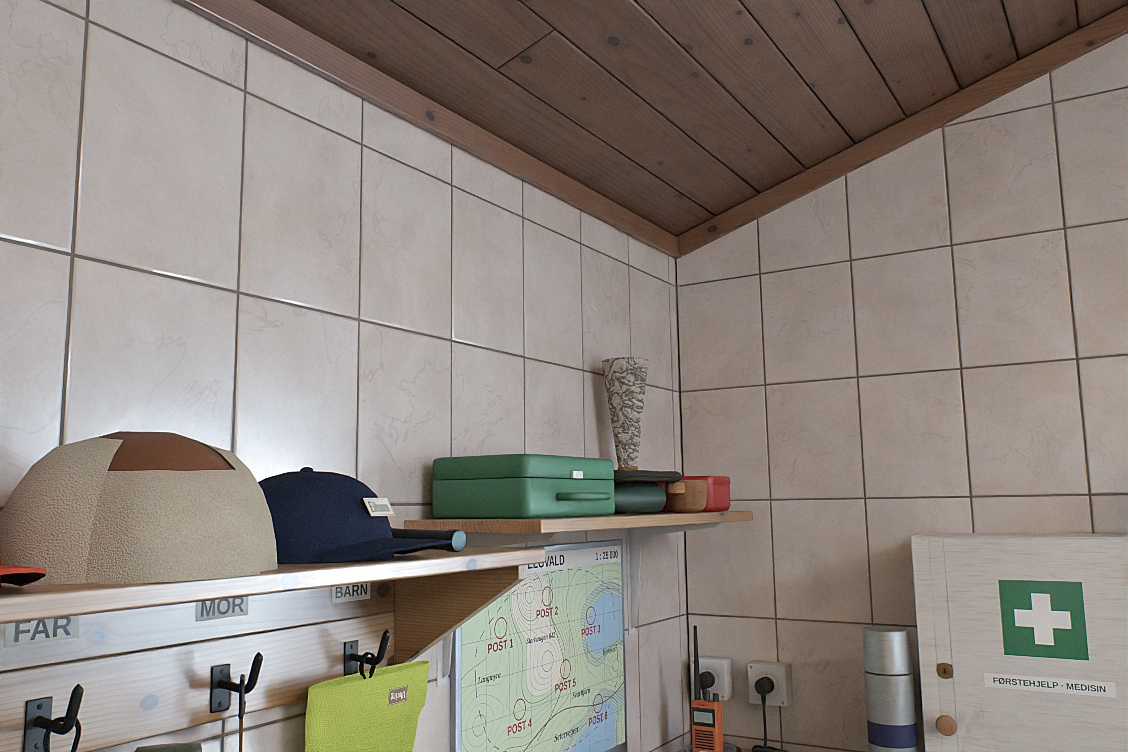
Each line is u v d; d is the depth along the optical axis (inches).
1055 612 62.21
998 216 73.38
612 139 68.15
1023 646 62.99
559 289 69.47
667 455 83.03
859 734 74.62
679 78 62.97
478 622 56.78
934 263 75.58
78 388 36.93
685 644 82.79
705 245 86.76
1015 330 71.81
